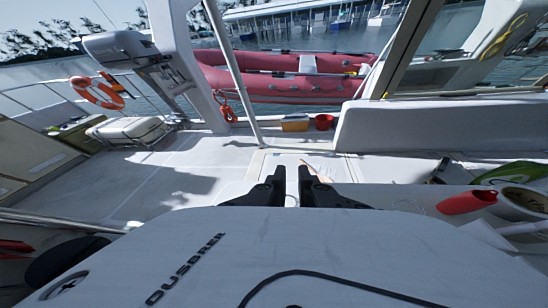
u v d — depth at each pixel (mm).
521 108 575
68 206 1304
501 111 592
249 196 72
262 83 1765
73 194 1413
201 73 1476
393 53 521
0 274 763
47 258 816
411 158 797
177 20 1193
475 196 298
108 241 983
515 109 580
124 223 1119
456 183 656
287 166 847
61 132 1684
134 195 1324
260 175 817
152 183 1419
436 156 790
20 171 1413
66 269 826
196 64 1407
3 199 1330
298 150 949
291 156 910
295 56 2418
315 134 1783
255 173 830
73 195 1403
